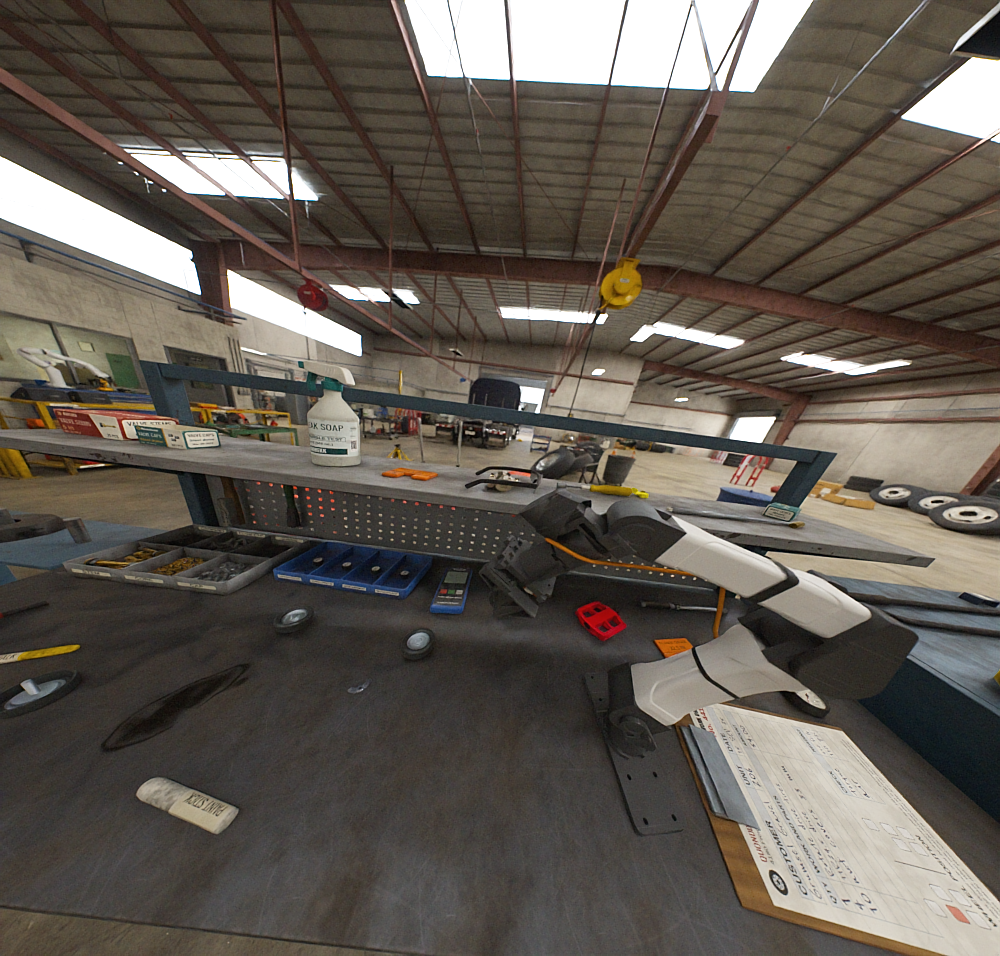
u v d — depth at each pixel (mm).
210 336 5072
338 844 267
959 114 3686
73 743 313
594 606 663
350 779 314
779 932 251
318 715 372
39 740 312
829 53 3405
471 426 8466
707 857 290
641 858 284
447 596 613
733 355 13611
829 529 546
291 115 4560
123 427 502
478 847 277
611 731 379
